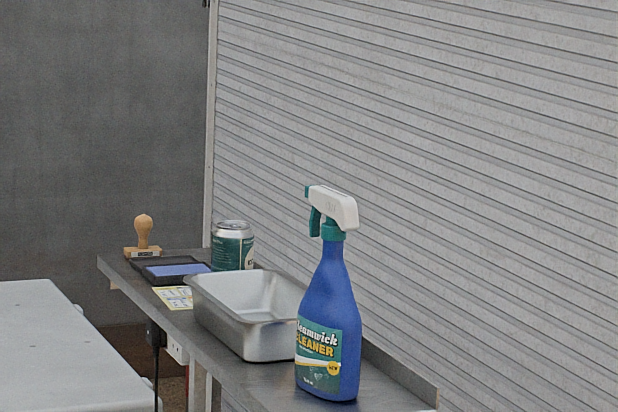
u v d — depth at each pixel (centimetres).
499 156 250.0
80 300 535.5
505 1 245.8
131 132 529.0
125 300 542.2
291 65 330.0
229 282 228.9
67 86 516.3
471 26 256.4
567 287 233.1
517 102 243.9
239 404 370.3
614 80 219.0
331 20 309.2
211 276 227.6
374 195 294.4
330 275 192.7
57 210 524.7
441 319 271.9
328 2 310.0
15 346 316.7
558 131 233.3
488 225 254.7
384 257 291.7
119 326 542.3
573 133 229.5
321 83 315.2
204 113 538.1
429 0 270.1
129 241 537.8
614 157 219.9
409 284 282.8
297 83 327.2
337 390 193.2
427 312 276.7
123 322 543.8
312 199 194.7
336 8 306.5
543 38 235.9
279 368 206.2
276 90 338.2
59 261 529.2
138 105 527.7
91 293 536.5
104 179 528.9
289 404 192.6
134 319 545.2
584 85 226.5
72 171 523.7
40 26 508.0
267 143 344.7
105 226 533.0
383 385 201.2
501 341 252.3
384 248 291.9
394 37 283.3
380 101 290.3
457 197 263.8
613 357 222.7
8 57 506.1
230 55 364.0
